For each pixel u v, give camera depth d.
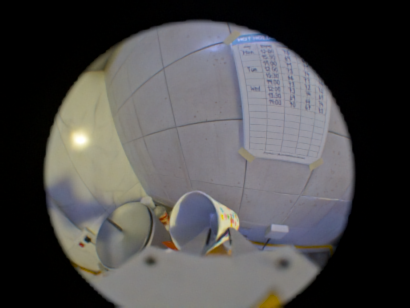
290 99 0.100
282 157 0.175
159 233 0.329
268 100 0.126
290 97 0.097
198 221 0.183
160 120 0.272
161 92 0.210
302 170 0.159
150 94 0.224
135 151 0.449
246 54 0.081
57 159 0.144
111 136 0.422
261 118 0.155
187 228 0.157
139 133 0.353
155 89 0.208
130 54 0.127
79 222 0.246
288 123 0.130
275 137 0.161
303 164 0.152
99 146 0.364
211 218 0.211
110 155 0.441
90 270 0.192
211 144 0.250
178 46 0.104
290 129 0.133
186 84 0.175
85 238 0.231
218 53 0.100
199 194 0.139
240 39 0.060
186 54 0.118
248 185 0.267
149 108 0.259
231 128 0.202
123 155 0.526
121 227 0.269
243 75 0.116
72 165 0.229
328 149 0.093
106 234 0.235
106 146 0.406
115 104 0.314
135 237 0.248
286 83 0.085
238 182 0.278
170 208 0.587
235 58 0.097
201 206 0.178
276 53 0.052
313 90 0.057
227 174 0.281
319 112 0.073
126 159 0.551
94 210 0.350
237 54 0.088
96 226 0.345
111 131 0.413
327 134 0.082
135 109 0.285
